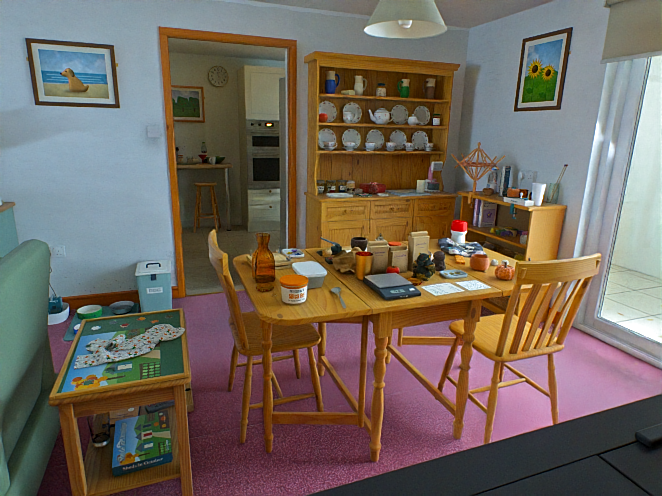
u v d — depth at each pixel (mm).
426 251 1986
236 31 3226
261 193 5738
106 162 3137
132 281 3407
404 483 264
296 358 2366
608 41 2680
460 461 283
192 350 2722
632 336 2844
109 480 1500
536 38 3188
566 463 284
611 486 266
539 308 1779
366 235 3550
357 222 3491
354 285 1793
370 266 1835
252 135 5495
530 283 1675
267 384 1779
